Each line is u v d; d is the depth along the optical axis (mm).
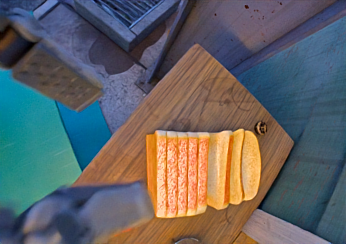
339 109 366
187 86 384
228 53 655
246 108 409
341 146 309
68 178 412
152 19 1183
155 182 269
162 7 1209
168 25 1389
